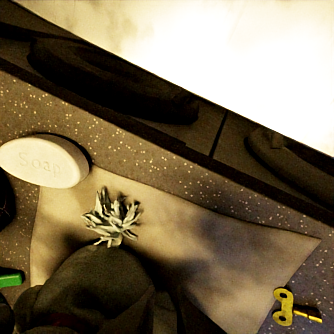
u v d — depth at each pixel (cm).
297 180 51.6
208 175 25.5
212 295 30.7
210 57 20.7
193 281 30.8
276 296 28.2
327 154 21.1
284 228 25.4
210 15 19.7
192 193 26.7
